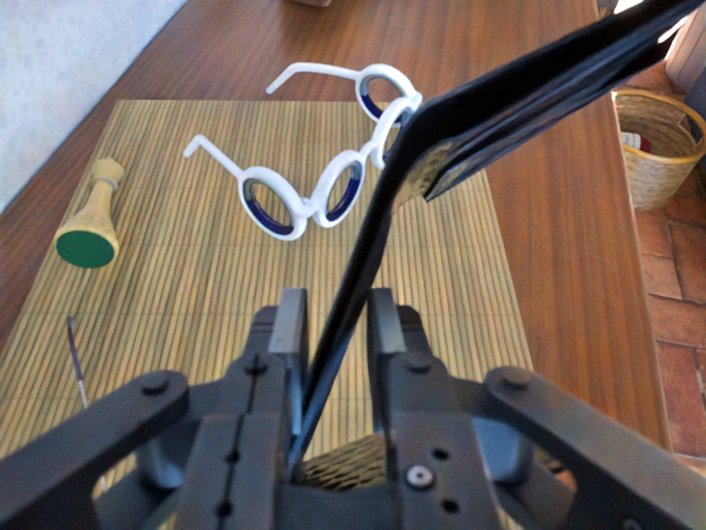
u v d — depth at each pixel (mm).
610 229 330
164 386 92
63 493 73
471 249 313
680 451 1027
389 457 104
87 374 257
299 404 112
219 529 59
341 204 319
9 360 260
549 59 126
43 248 310
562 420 85
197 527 59
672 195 1468
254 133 376
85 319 276
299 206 281
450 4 513
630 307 293
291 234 298
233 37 464
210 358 264
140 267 299
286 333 115
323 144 370
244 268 300
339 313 141
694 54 1719
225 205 330
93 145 369
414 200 337
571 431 83
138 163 353
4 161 326
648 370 269
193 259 303
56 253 303
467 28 484
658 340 1186
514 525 219
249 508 62
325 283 295
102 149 361
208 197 335
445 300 289
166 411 89
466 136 122
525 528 92
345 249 310
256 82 421
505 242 321
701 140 1382
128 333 272
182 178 345
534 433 86
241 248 309
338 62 442
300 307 127
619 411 255
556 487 96
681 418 1070
